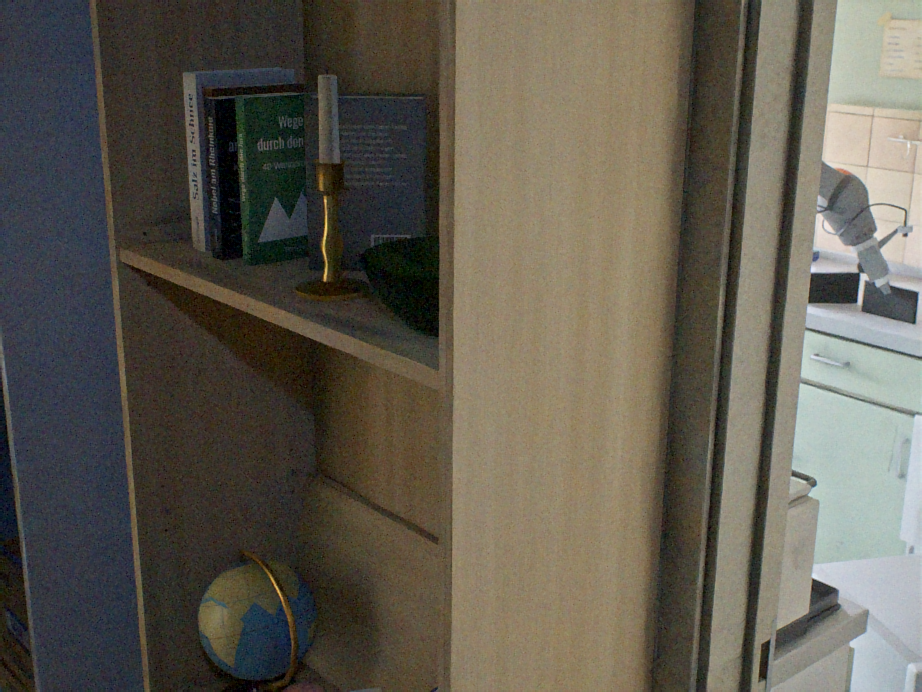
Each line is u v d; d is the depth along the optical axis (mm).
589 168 1058
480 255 998
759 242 1146
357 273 1359
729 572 1246
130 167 1465
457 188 965
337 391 1675
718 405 1185
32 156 1482
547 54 994
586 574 1190
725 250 1134
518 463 1088
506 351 1044
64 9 1466
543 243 1043
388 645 1607
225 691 1675
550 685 1193
